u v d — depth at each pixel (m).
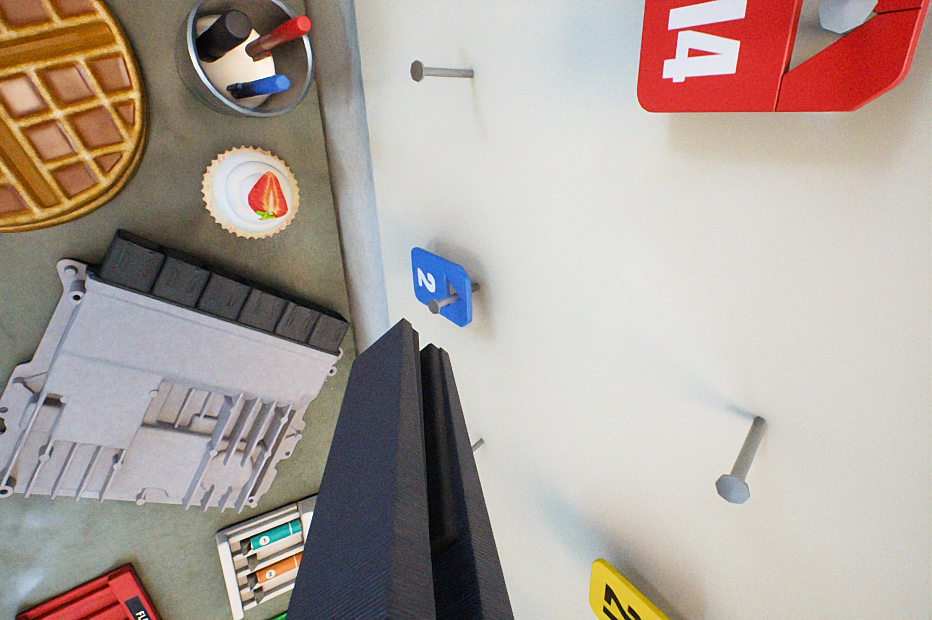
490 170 0.222
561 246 0.195
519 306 0.229
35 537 0.394
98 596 0.426
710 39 0.111
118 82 0.306
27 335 0.350
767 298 0.132
